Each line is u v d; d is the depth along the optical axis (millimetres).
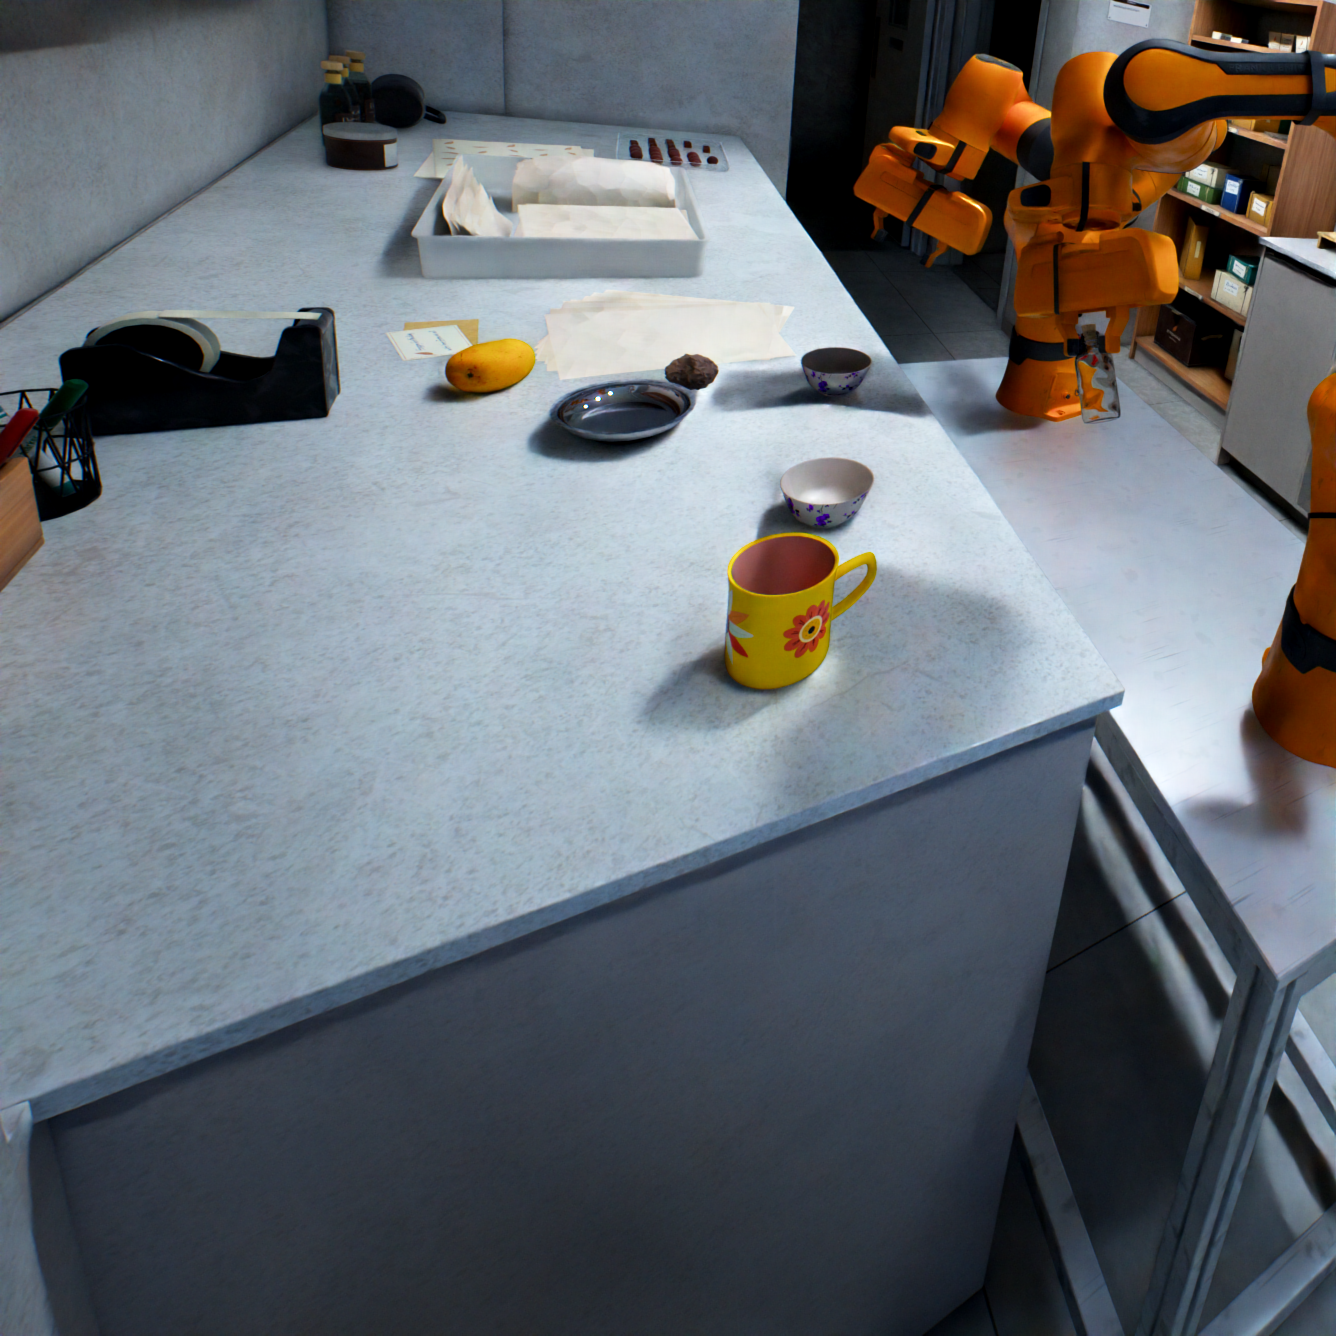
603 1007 571
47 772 527
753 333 1340
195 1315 480
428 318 1186
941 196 1171
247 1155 468
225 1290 485
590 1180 612
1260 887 712
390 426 932
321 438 890
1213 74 752
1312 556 849
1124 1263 1044
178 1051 422
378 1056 493
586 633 713
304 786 549
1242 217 3406
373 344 1091
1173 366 3687
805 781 622
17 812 503
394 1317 555
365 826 533
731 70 2754
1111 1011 1310
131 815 513
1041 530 1145
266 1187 480
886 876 687
